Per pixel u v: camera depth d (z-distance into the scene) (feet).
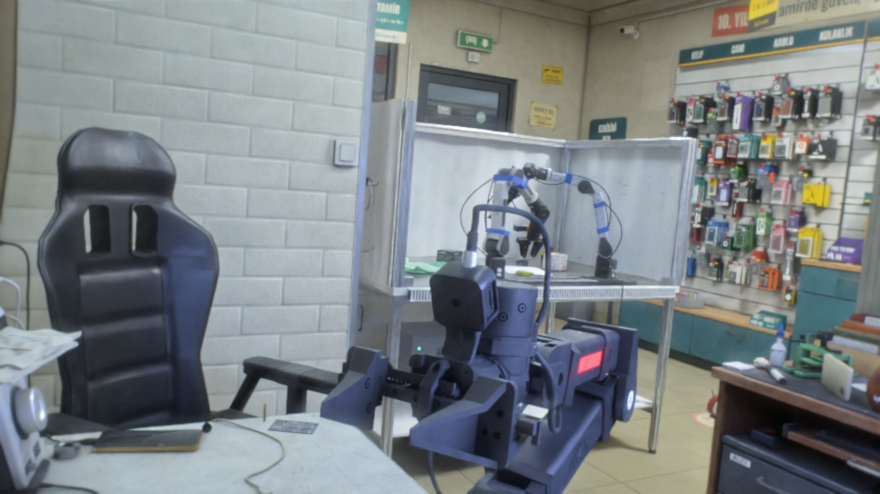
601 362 2.623
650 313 17.708
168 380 5.746
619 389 2.777
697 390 14.539
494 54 20.381
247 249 7.179
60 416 4.416
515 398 1.572
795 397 5.405
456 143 11.865
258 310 7.310
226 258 7.089
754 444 5.916
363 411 1.722
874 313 6.731
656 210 11.067
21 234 6.216
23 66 6.074
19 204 6.181
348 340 7.829
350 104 7.506
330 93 7.388
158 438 3.523
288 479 3.243
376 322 12.233
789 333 14.554
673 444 11.226
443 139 11.738
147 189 5.569
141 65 6.504
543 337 2.351
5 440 2.802
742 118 16.336
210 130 6.863
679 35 18.672
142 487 3.052
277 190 7.255
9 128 6.101
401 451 10.069
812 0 15.381
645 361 16.753
